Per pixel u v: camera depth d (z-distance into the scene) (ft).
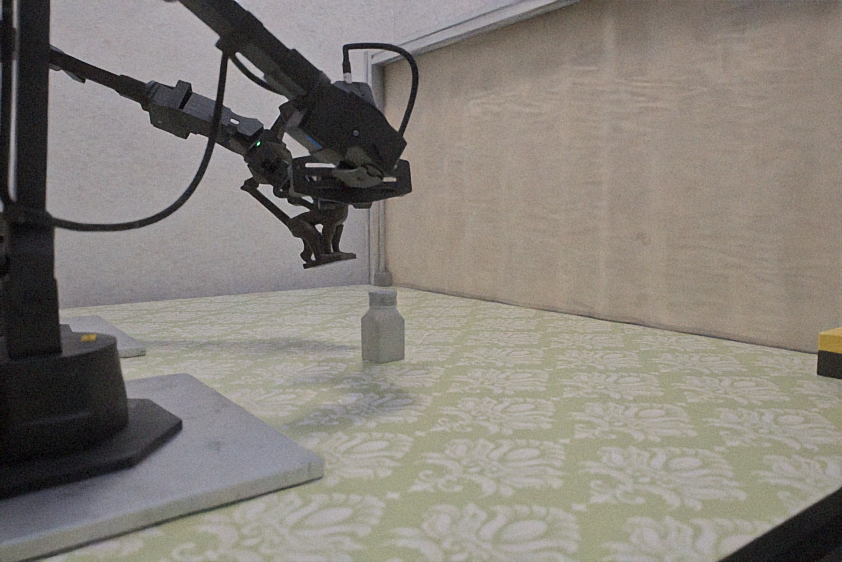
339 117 2.076
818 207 3.006
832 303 2.977
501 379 2.574
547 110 4.258
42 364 1.548
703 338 3.399
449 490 1.554
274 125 3.097
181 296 5.255
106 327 3.479
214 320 3.981
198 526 1.382
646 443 1.867
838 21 2.891
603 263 3.970
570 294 4.180
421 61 5.307
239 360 2.912
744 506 1.473
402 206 5.666
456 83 4.983
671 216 3.572
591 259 4.054
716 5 3.320
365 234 5.888
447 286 5.219
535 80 4.315
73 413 1.597
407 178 2.654
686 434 1.943
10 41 1.509
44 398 1.552
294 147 5.729
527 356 2.980
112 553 1.276
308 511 1.447
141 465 1.589
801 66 3.016
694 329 3.530
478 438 1.907
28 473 1.473
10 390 1.515
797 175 3.059
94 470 1.518
